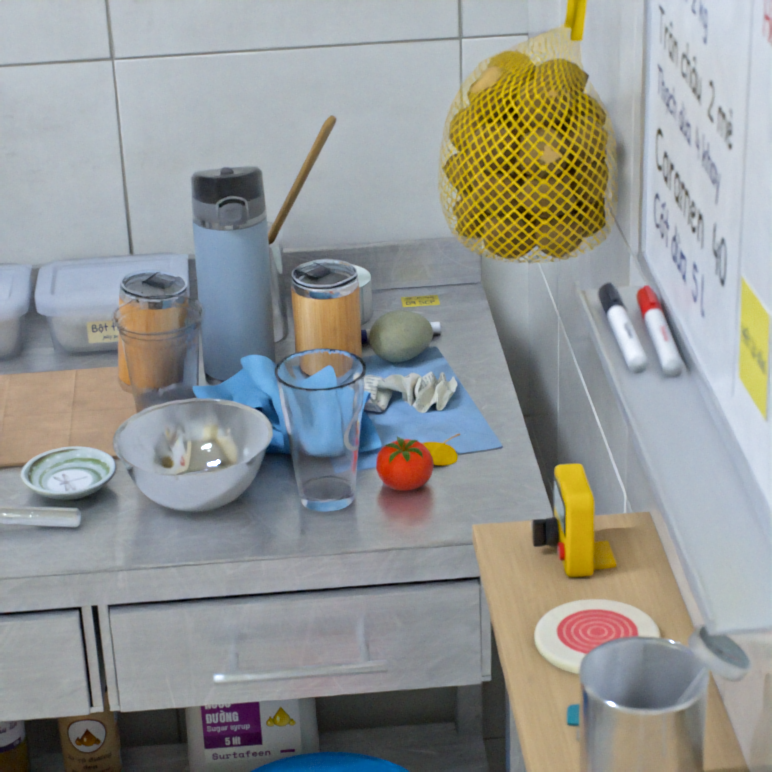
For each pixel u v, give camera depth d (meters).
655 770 1.454
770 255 1.346
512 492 2.135
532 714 1.639
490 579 1.812
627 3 1.837
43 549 2.070
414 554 2.057
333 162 2.523
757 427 1.414
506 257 1.913
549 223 1.891
